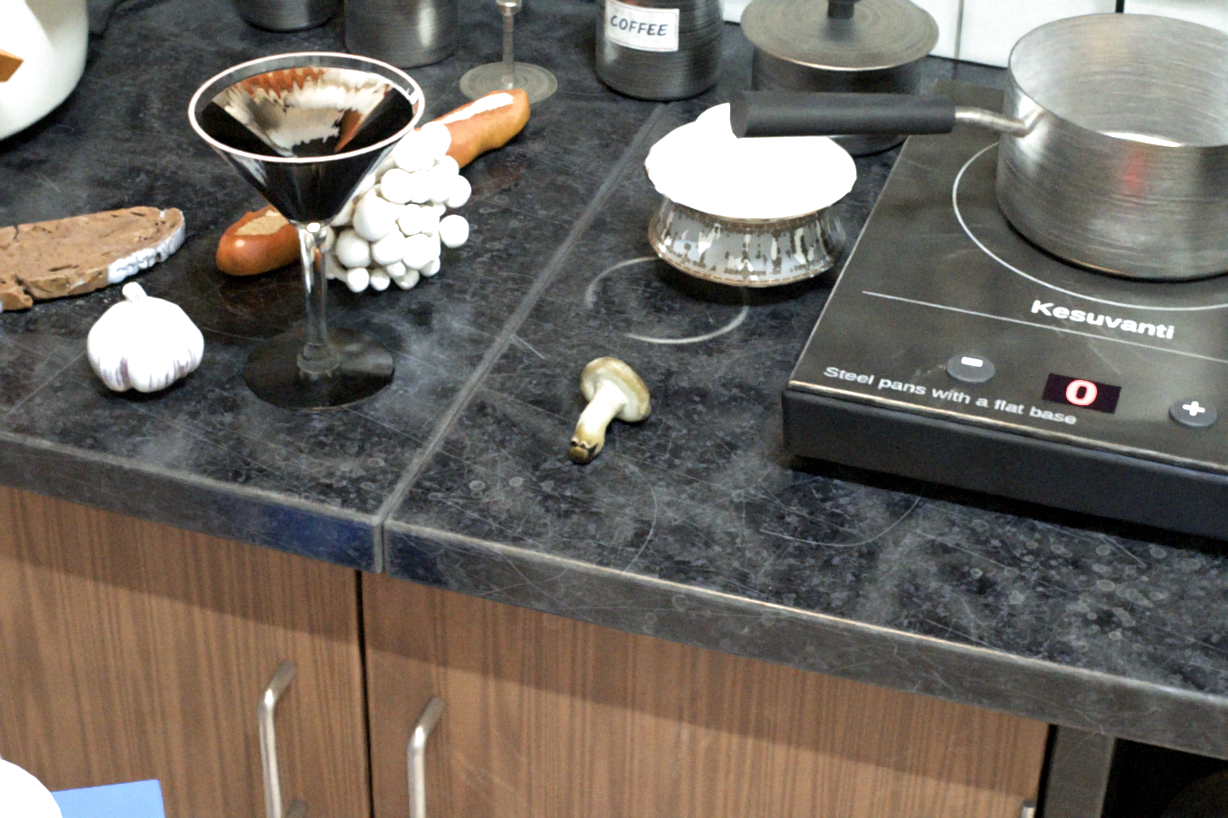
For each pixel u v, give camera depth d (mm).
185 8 1677
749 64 1617
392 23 1580
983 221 1328
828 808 1241
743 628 1164
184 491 1234
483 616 1247
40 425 1263
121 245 1383
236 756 1362
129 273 1374
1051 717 1134
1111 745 1177
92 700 1377
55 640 1361
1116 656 1125
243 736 1351
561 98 1572
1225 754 1113
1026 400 1186
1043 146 1269
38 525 1317
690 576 1171
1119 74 1379
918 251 1300
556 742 1277
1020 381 1200
